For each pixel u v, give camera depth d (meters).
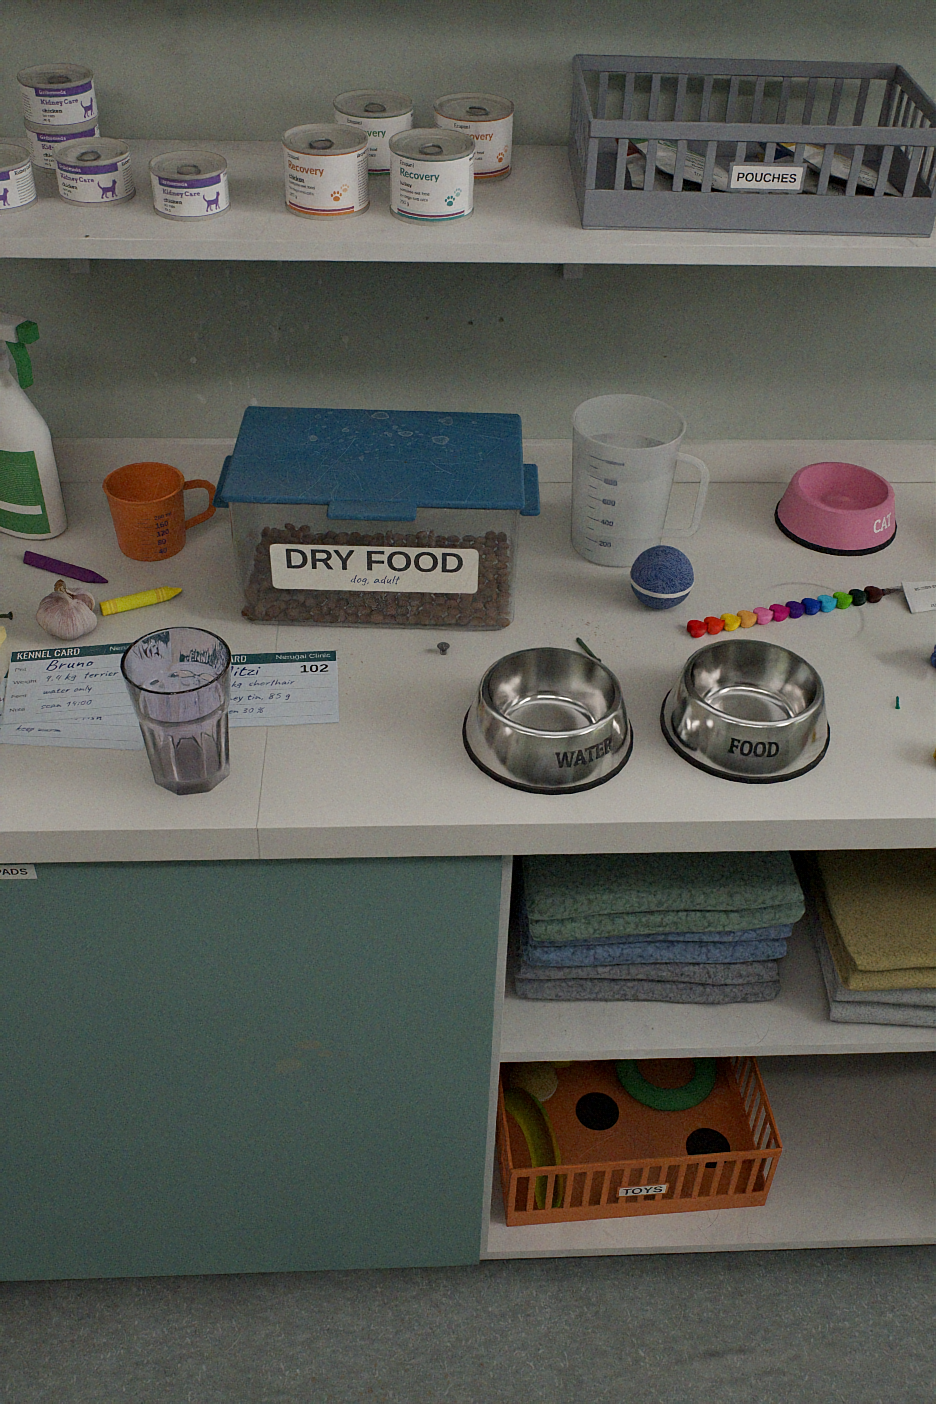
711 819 1.139
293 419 1.333
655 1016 1.474
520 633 1.328
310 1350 1.680
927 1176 1.759
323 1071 1.372
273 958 1.254
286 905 1.209
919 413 1.531
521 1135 1.783
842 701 1.263
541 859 1.409
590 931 1.385
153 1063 1.348
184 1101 1.393
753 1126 1.744
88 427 1.489
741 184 1.129
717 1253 1.793
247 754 1.182
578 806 1.145
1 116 1.277
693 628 1.326
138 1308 1.713
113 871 1.169
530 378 1.479
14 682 1.241
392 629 1.327
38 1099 1.377
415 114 1.295
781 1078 1.866
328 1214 1.549
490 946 1.259
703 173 1.125
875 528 1.444
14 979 1.255
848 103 1.309
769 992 1.478
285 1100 1.401
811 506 1.445
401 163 1.125
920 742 1.222
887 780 1.182
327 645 1.304
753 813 1.146
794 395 1.509
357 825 1.120
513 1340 1.697
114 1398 1.629
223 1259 1.602
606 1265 1.776
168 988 1.275
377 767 1.175
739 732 1.155
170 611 1.338
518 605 1.364
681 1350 1.694
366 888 1.200
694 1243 1.678
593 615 1.355
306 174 1.128
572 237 1.139
